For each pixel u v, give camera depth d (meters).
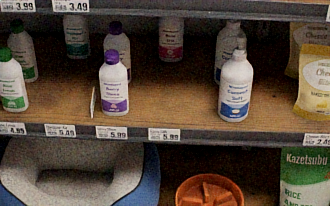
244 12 0.989
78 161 1.553
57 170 1.596
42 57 1.371
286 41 1.426
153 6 0.989
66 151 1.539
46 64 1.351
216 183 1.525
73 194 1.536
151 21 1.414
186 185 1.503
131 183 1.408
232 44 1.209
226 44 1.212
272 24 1.402
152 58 1.369
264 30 1.398
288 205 1.439
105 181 1.569
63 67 1.342
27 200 1.406
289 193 1.413
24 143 1.512
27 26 1.437
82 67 1.343
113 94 1.178
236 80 1.130
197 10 0.991
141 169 1.446
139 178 1.423
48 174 1.584
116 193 1.392
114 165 1.546
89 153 1.537
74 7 0.993
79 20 1.290
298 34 1.240
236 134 1.195
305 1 0.979
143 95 1.272
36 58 1.368
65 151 1.540
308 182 1.375
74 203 1.442
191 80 1.311
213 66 1.349
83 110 1.235
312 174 1.363
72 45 1.335
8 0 0.987
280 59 1.372
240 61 1.119
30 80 1.297
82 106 1.244
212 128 1.198
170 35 1.304
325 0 0.983
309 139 1.192
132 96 1.269
